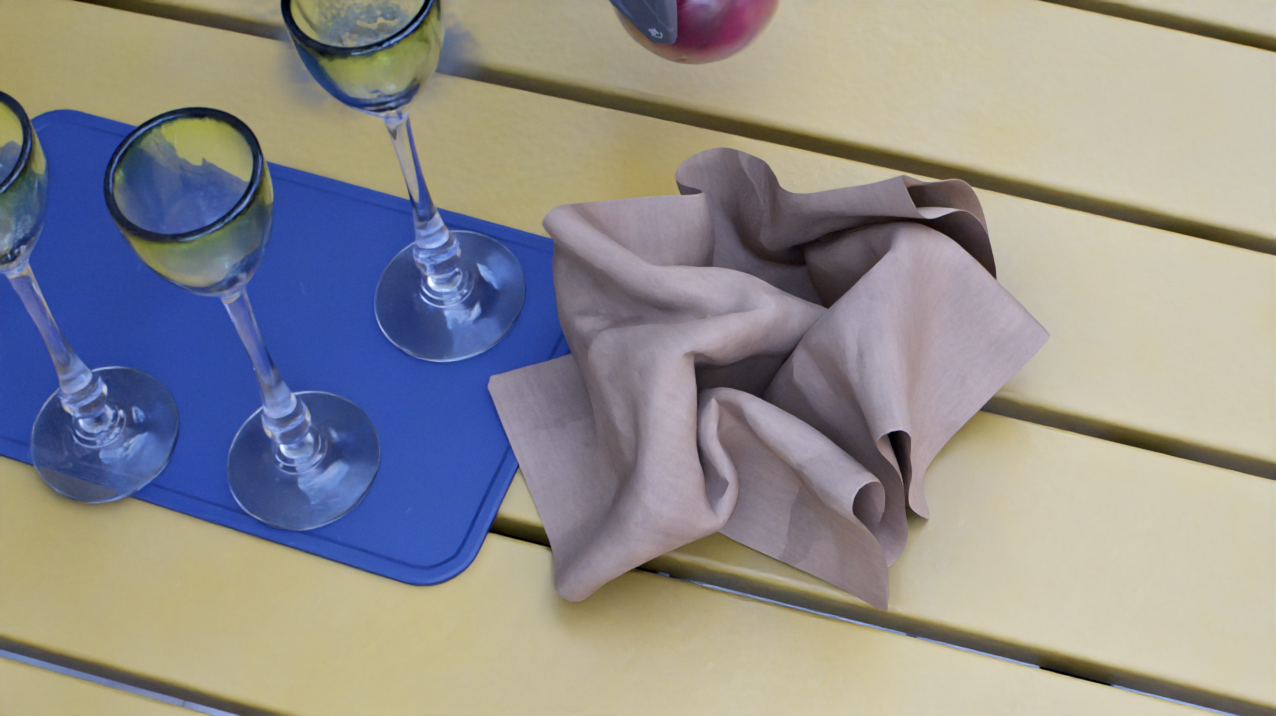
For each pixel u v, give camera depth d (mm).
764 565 916
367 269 968
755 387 930
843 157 1000
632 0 907
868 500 883
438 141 994
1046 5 1016
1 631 910
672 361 864
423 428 939
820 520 899
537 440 934
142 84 1009
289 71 1009
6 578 918
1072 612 907
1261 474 941
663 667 901
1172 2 1016
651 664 901
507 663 902
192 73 1010
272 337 956
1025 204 977
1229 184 980
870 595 901
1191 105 995
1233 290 961
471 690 898
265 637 907
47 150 994
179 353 954
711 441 878
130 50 1016
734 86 1002
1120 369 947
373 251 971
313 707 896
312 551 919
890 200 881
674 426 866
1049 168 984
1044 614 907
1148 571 913
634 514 873
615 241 909
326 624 909
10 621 911
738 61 1007
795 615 908
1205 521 921
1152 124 992
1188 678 897
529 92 1003
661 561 923
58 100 1006
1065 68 1003
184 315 961
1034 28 1012
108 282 968
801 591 915
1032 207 977
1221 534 919
